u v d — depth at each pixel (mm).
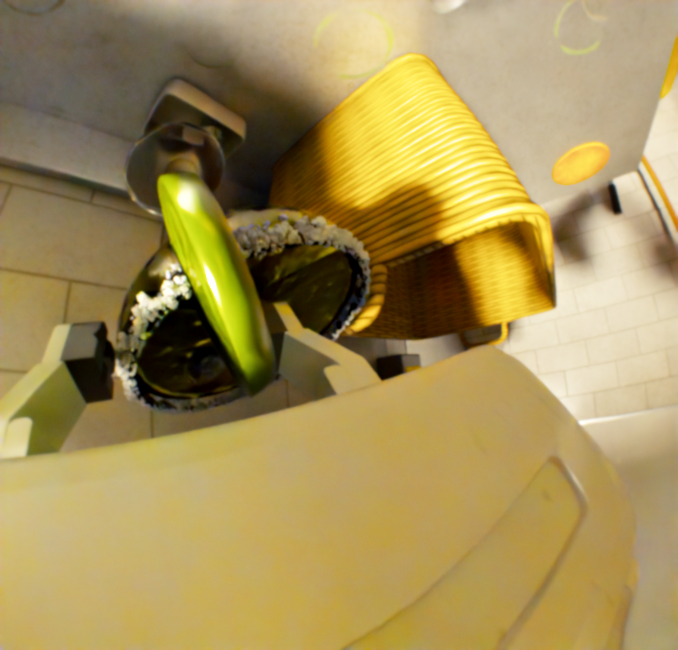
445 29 189
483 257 533
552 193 456
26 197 190
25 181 189
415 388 60
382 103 227
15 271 179
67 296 219
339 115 279
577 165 362
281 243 75
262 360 51
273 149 348
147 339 80
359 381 69
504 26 174
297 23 185
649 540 456
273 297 107
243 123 285
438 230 155
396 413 53
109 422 225
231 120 269
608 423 684
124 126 255
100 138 247
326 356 75
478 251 540
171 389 114
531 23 163
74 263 229
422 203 172
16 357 169
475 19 174
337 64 233
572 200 851
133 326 68
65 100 190
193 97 228
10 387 159
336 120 281
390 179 198
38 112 184
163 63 196
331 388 66
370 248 198
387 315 552
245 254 70
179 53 191
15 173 179
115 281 262
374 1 167
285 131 320
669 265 580
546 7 142
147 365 90
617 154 318
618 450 636
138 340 68
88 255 242
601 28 141
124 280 271
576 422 61
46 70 148
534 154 357
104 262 256
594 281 785
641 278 657
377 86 240
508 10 157
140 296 65
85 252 240
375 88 242
